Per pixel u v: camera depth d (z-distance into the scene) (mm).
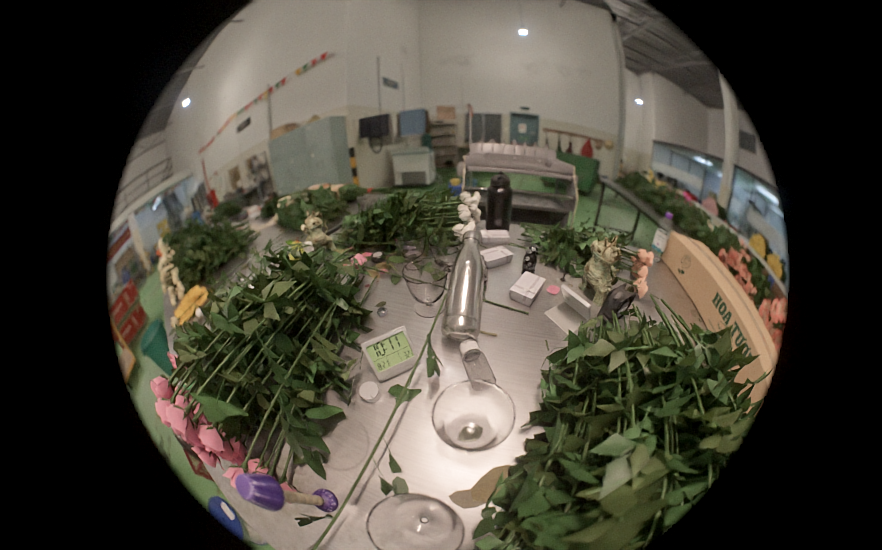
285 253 385
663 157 6873
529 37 3721
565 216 1256
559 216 1376
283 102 2686
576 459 152
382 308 478
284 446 209
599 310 448
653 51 2428
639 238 2590
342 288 373
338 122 2796
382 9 2131
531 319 446
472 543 114
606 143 5281
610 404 185
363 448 237
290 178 3305
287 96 2605
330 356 287
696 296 393
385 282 570
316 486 167
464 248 468
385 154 4467
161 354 571
